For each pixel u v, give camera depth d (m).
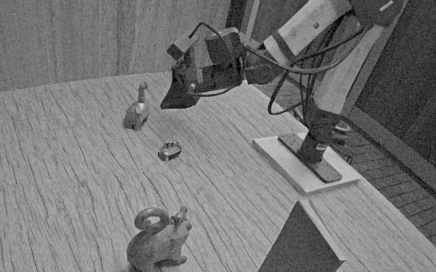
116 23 0.888
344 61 0.583
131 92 0.957
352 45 0.556
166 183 0.702
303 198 0.722
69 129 0.801
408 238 0.683
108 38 0.916
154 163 0.742
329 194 0.745
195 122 0.877
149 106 0.910
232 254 0.598
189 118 0.888
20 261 0.544
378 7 0.481
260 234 0.637
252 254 0.603
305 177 0.747
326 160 0.809
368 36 0.534
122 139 0.791
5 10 0.742
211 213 0.659
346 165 0.808
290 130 0.916
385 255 0.640
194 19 0.967
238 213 0.667
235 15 0.966
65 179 0.681
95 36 0.895
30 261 0.546
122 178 0.699
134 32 0.931
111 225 0.613
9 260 0.543
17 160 0.709
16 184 0.660
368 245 0.652
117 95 0.937
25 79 0.909
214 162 0.768
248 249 0.609
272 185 0.738
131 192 0.674
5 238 0.571
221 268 0.576
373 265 0.618
